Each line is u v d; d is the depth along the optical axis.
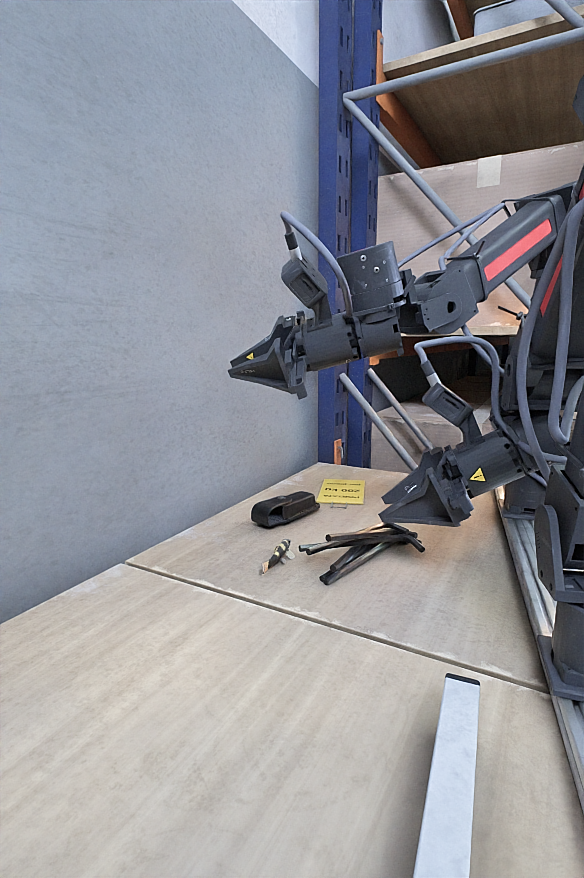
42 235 0.518
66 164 0.534
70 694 0.381
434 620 0.476
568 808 0.284
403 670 0.404
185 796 0.294
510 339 4.504
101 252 0.584
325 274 1.010
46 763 0.318
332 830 0.273
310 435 1.133
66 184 0.537
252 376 0.571
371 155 1.113
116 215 0.599
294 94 0.934
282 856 0.260
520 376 0.389
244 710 0.362
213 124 0.739
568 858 0.257
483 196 1.088
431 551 0.630
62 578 0.579
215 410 0.809
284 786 0.300
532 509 0.692
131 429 0.652
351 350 0.530
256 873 0.251
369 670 0.405
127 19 0.586
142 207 0.633
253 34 0.805
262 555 0.624
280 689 0.384
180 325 0.716
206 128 0.726
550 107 1.291
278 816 0.281
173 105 0.664
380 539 0.619
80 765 0.317
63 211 0.536
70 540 0.584
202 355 0.766
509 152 1.601
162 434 0.704
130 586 0.548
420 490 0.493
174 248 0.691
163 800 0.292
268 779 0.305
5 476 0.507
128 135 0.603
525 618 0.477
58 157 0.525
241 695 0.378
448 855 0.212
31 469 0.531
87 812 0.285
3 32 0.465
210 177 0.744
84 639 0.451
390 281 0.502
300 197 0.990
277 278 0.941
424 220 1.156
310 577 0.565
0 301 0.486
